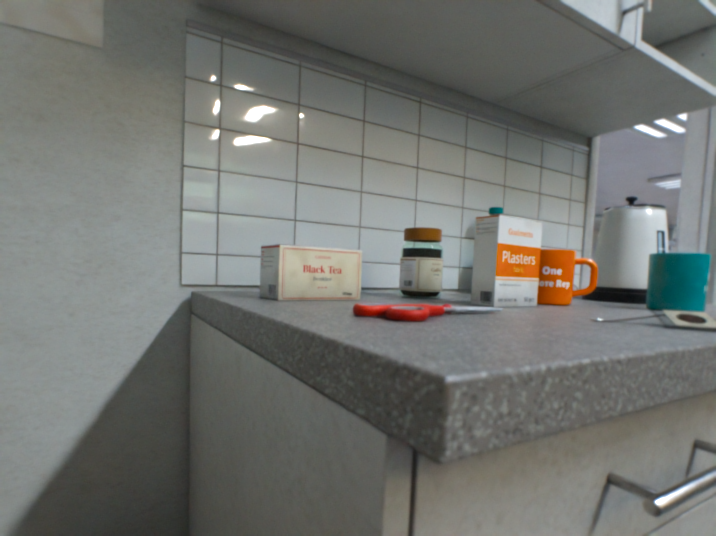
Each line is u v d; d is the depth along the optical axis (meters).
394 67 0.880
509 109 1.085
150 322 0.700
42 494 0.643
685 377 0.291
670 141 4.306
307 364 0.297
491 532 0.261
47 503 0.647
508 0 0.646
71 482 0.661
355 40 0.779
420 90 0.937
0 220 0.591
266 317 0.376
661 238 0.874
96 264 0.654
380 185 0.897
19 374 0.616
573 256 0.698
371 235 0.896
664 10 0.933
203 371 0.621
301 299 0.583
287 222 0.800
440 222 0.989
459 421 0.181
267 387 0.371
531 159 1.134
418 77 0.921
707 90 0.913
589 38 0.737
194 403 0.687
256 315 0.399
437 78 0.917
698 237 1.878
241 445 0.445
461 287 1.040
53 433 0.644
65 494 0.658
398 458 0.218
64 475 0.656
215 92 0.715
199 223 0.720
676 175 5.564
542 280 0.705
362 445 0.233
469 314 0.472
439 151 0.971
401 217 0.932
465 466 0.244
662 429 0.368
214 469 0.559
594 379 0.232
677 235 1.957
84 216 0.641
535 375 0.205
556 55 0.799
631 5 0.740
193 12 0.692
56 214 0.623
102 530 0.689
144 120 0.670
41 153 0.608
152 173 0.683
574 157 1.230
